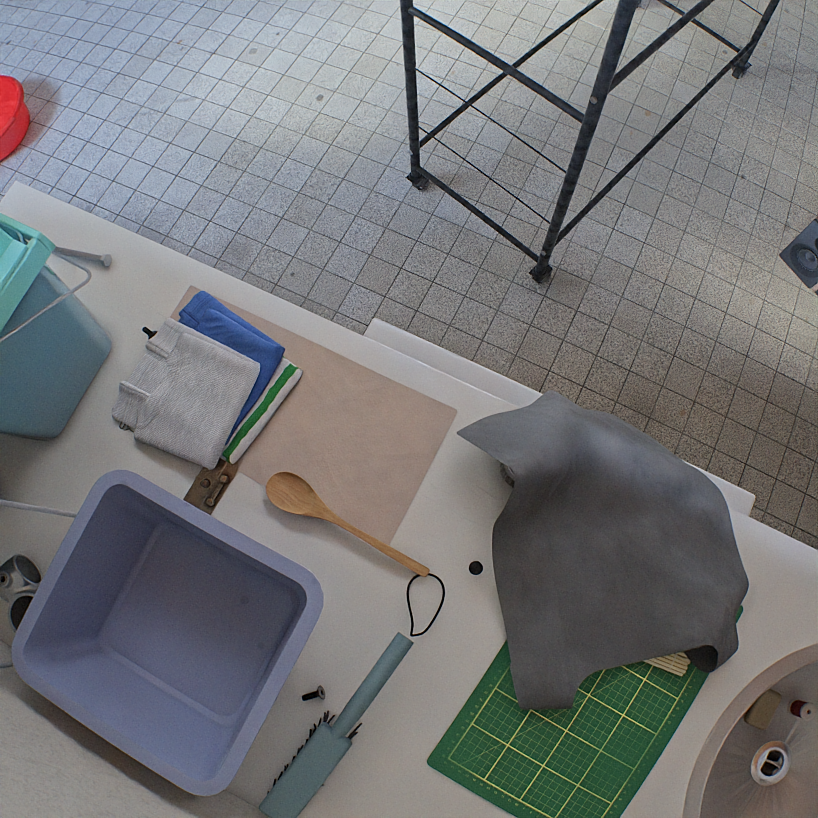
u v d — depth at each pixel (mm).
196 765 589
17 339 619
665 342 1742
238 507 758
